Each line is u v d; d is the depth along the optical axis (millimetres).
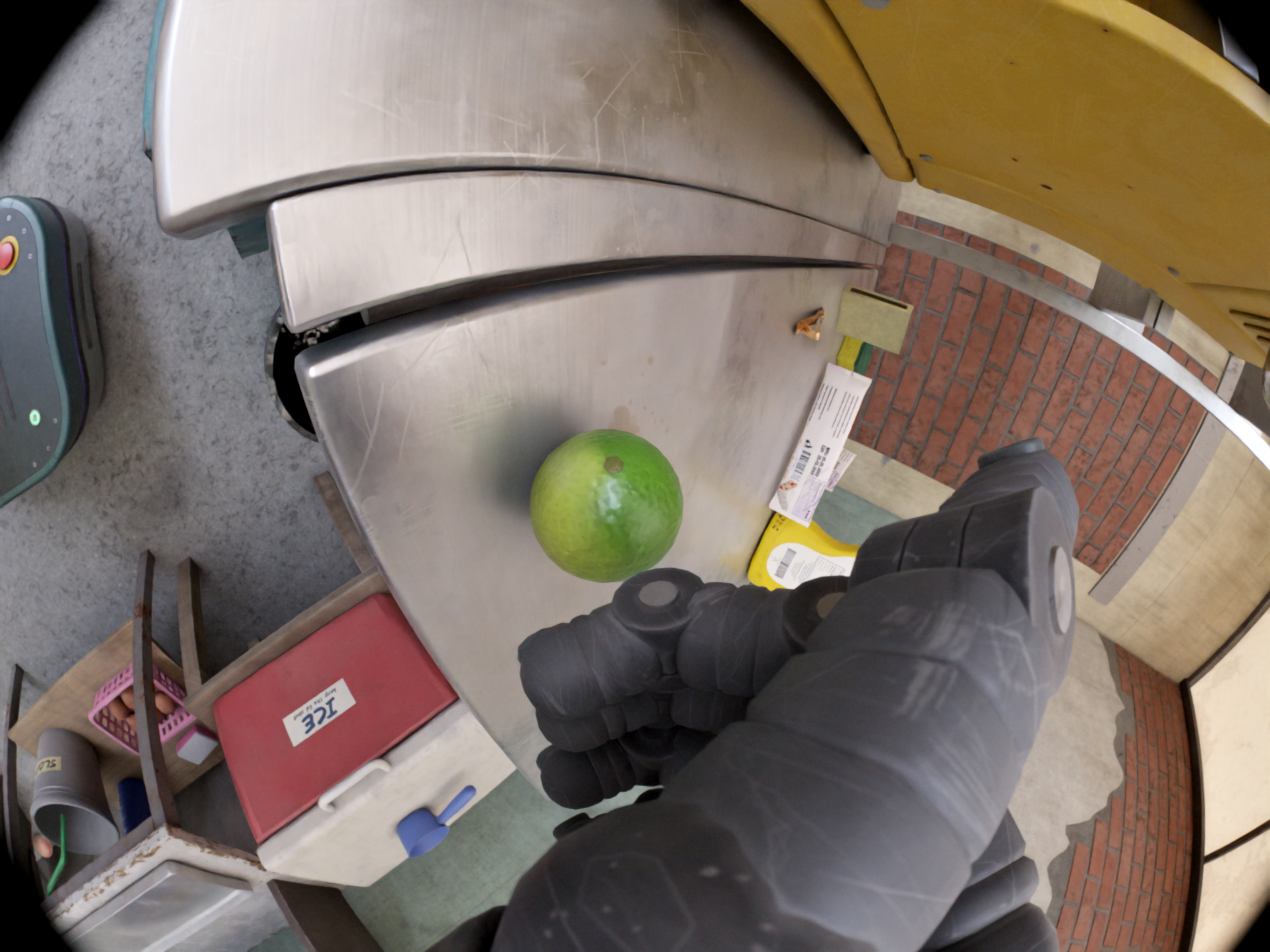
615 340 121
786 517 419
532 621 152
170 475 432
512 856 573
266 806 262
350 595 530
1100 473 856
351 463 71
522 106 59
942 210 888
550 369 106
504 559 124
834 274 265
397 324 72
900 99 94
